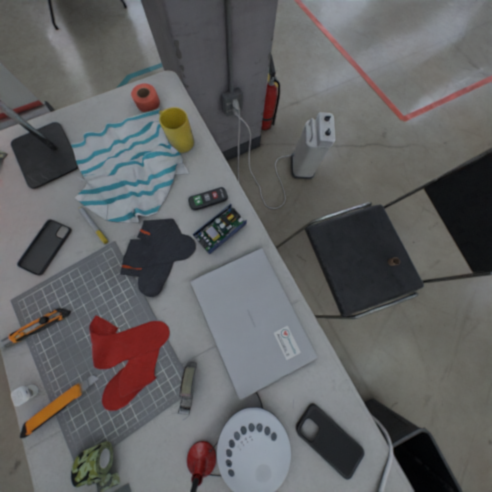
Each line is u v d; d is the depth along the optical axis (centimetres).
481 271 69.0
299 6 185.1
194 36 74.0
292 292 54.2
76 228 57.3
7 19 175.8
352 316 83.7
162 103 67.6
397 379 116.6
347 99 161.9
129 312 52.2
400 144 153.0
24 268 54.2
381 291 82.3
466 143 154.1
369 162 149.0
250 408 45.5
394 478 45.3
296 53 172.1
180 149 61.4
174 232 57.2
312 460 45.8
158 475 44.8
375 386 115.6
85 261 55.0
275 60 170.0
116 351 49.8
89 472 40.0
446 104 162.3
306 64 169.5
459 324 124.1
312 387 49.2
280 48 173.1
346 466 44.7
